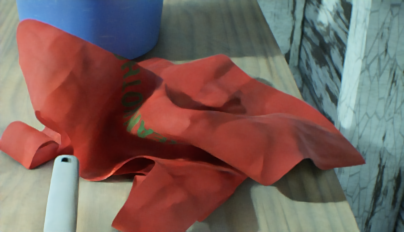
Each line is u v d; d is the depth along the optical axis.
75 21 0.809
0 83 0.811
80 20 0.808
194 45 0.908
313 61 1.310
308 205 0.622
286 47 1.391
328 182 0.653
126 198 0.626
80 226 0.592
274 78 0.833
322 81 1.251
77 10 0.799
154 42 0.892
